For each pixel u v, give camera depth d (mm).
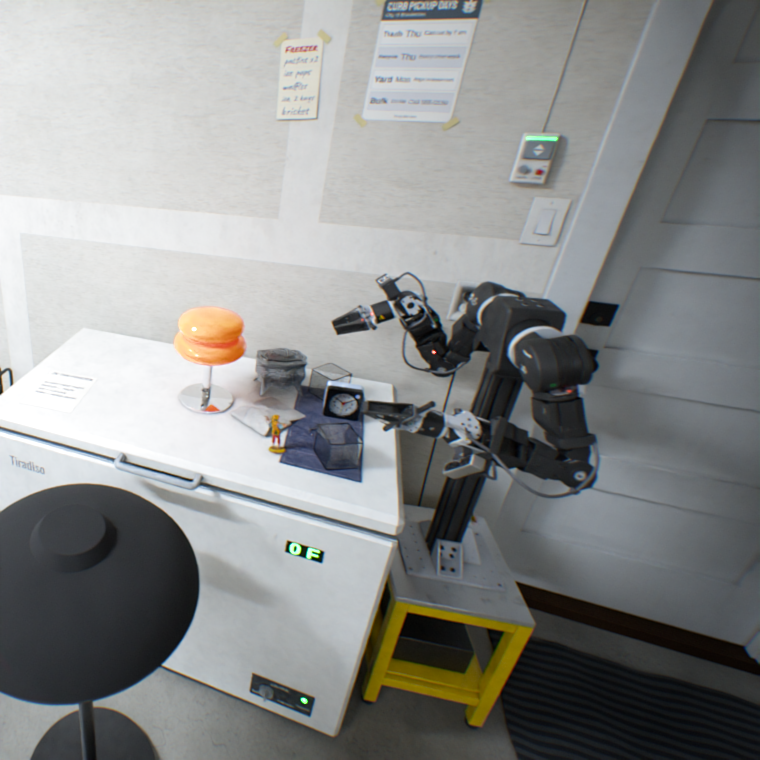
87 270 1963
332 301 1650
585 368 959
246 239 1676
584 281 1353
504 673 1358
